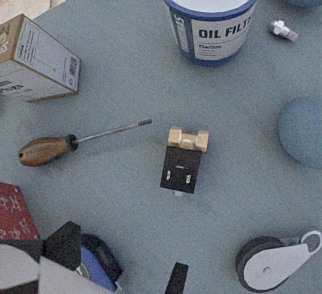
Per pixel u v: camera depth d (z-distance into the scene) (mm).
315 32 193
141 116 221
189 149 179
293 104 153
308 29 194
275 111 196
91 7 249
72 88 225
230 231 195
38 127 246
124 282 188
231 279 189
